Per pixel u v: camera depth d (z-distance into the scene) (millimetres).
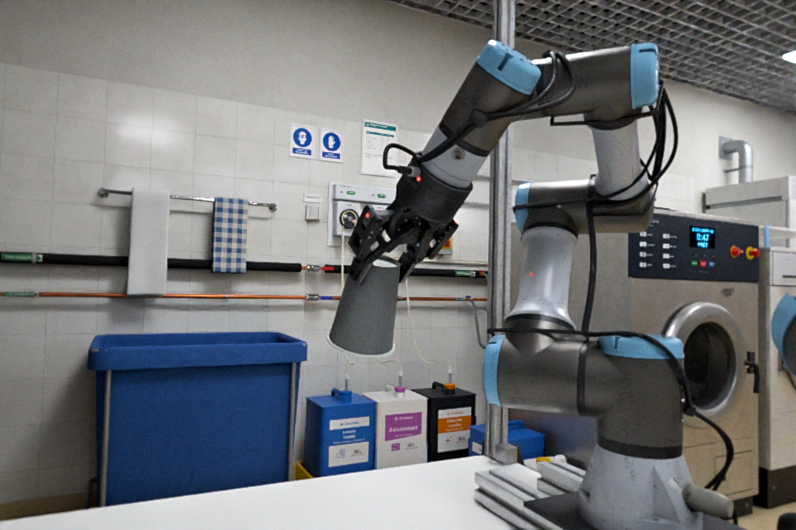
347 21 3189
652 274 2349
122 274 2633
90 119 2589
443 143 533
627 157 641
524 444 2595
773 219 4074
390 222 606
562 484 783
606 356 616
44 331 2486
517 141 3726
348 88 3181
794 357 271
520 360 651
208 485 2267
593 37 4070
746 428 2624
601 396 606
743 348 2540
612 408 605
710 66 4199
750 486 2625
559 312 678
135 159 2671
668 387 586
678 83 4486
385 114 3284
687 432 2433
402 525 696
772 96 4747
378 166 3250
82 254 2560
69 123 2550
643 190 682
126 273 2641
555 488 795
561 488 792
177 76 2766
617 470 592
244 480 2333
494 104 530
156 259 2589
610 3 3287
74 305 2541
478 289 3553
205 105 2823
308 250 3049
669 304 2401
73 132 2556
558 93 580
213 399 2267
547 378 631
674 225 2420
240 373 2315
